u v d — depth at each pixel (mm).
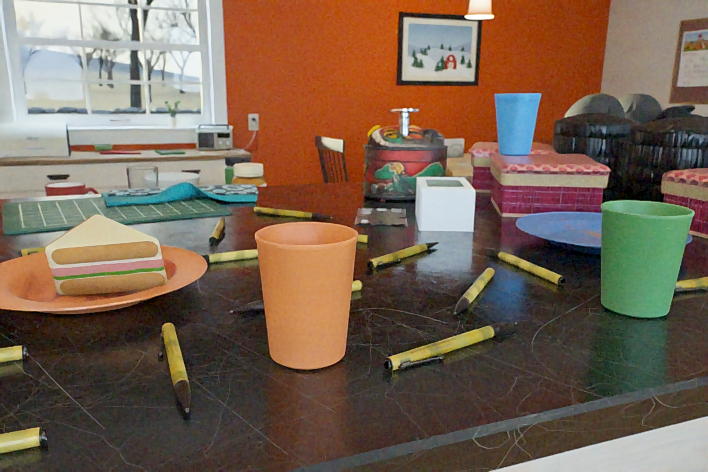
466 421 354
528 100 966
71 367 418
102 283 534
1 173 3463
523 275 633
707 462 947
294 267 390
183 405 358
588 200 904
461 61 4908
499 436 352
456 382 401
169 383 396
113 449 325
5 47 3717
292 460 316
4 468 309
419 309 532
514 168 896
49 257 531
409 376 408
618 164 1183
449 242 766
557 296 570
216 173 3914
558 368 423
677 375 416
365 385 395
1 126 3627
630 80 5211
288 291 397
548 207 914
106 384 394
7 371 412
